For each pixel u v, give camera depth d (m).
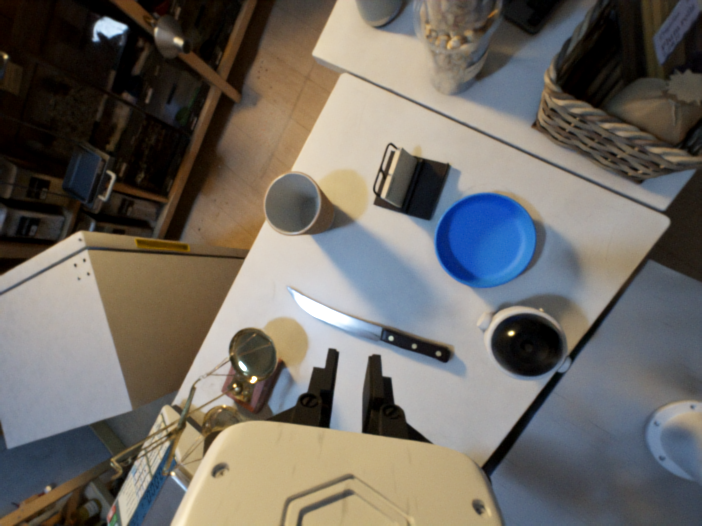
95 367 0.776
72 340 0.798
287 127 1.538
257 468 0.102
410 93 0.560
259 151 1.588
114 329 0.770
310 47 1.491
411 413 0.575
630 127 0.360
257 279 0.662
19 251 1.113
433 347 0.543
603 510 0.551
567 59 0.405
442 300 0.554
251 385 0.635
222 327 0.692
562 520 0.570
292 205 0.596
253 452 0.108
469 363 0.543
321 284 0.620
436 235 0.512
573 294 0.495
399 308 0.577
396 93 0.573
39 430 0.843
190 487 0.098
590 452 0.554
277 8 1.536
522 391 0.520
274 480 0.099
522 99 0.508
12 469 1.536
